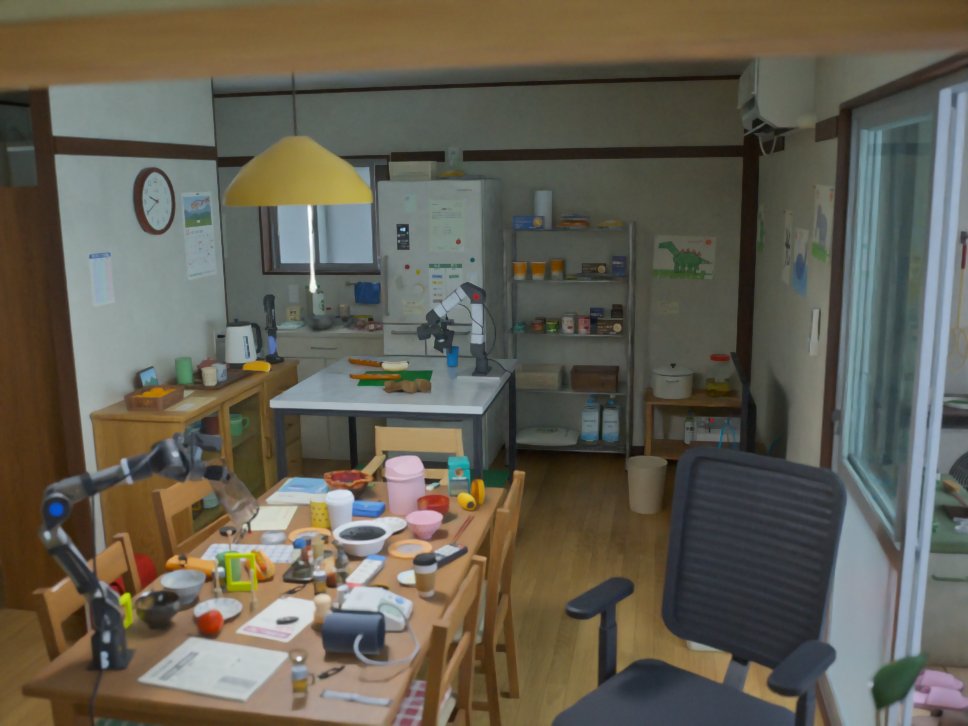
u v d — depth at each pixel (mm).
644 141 5614
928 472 2240
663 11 778
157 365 4125
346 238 6219
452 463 3155
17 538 3806
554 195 5783
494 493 3209
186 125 4322
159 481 3629
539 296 5929
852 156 2923
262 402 4302
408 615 2281
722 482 2463
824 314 3191
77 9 885
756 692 3180
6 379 3661
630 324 5457
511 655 3143
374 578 2527
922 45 820
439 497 2997
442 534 2840
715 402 5438
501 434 6008
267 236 6269
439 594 2423
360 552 2662
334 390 4188
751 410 3895
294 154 2300
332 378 4449
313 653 2122
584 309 5890
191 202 4384
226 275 6313
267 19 844
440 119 5823
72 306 3506
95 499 3679
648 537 4603
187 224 4352
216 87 5659
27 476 3734
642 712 2201
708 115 5513
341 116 5940
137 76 971
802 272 3701
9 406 3684
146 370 3920
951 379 4395
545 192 5606
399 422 5529
